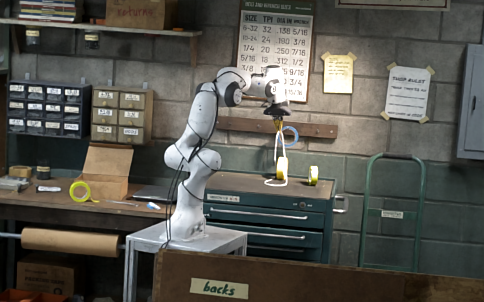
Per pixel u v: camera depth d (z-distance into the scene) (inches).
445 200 198.13
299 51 196.51
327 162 199.87
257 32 196.95
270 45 197.04
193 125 166.13
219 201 182.98
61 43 202.80
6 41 203.66
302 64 196.85
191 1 198.08
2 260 211.59
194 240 164.97
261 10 196.15
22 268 202.15
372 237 201.18
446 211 198.43
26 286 202.65
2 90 205.20
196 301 99.22
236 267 98.69
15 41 200.67
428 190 198.21
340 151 199.16
